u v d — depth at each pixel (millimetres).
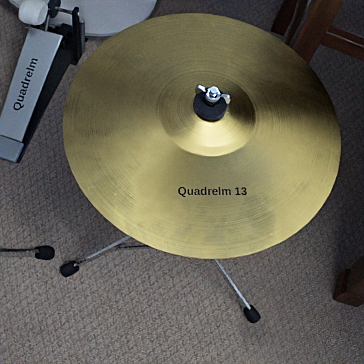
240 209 607
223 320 1020
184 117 626
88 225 1066
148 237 591
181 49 682
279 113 658
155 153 618
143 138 624
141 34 694
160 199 602
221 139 623
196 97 619
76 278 1022
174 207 601
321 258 1089
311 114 670
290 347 1010
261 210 611
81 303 1004
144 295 1024
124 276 1034
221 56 683
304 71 700
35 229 1051
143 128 628
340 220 1126
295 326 1028
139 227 593
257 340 1010
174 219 597
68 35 1237
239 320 1023
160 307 1018
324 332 1028
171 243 590
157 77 658
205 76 660
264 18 1324
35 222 1057
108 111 638
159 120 632
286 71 691
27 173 1095
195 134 621
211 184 611
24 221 1055
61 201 1080
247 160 625
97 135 627
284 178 627
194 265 1057
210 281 1048
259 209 611
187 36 696
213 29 708
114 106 641
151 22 707
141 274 1039
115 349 977
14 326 971
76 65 1209
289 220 614
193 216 599
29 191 1081
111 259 1044
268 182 622
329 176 643
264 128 644
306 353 1008
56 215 1067
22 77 1096
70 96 650
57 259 1033
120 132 627
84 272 1029
